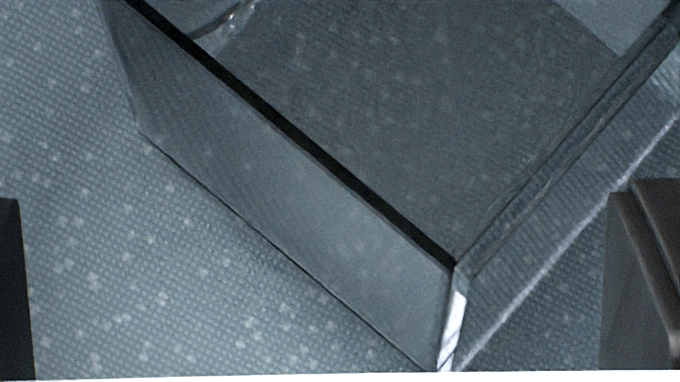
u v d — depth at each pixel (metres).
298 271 0.359
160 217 0.359
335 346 0.356
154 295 0.356
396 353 0.357
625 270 0.176
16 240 0.179
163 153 0.361
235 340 0.355
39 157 0.361
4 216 0.174
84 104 0.363
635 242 0.171
